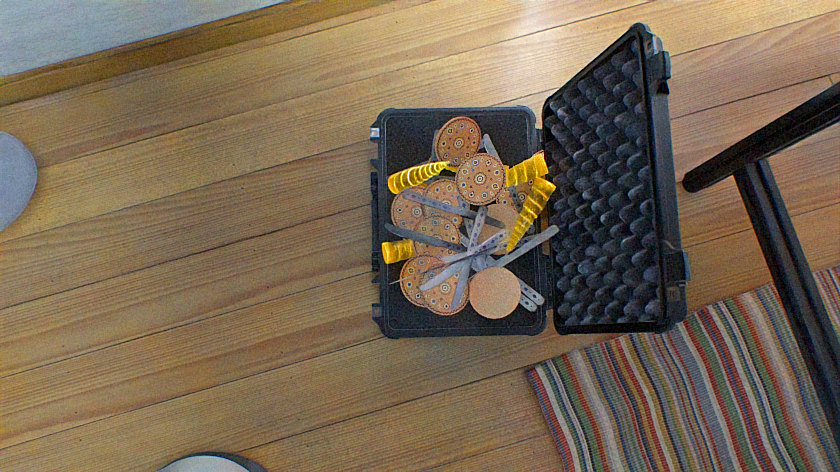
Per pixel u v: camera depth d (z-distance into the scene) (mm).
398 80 1267
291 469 1142
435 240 1039
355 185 1231
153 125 1249
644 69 812
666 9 1296
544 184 1025
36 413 1156
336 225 1217
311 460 1145
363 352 1178
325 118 1253
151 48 1204
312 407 1161
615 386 1165
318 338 1182
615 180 893
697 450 1146
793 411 1159
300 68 1270
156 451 1147
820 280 1197
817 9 1298
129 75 1266
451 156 1058
